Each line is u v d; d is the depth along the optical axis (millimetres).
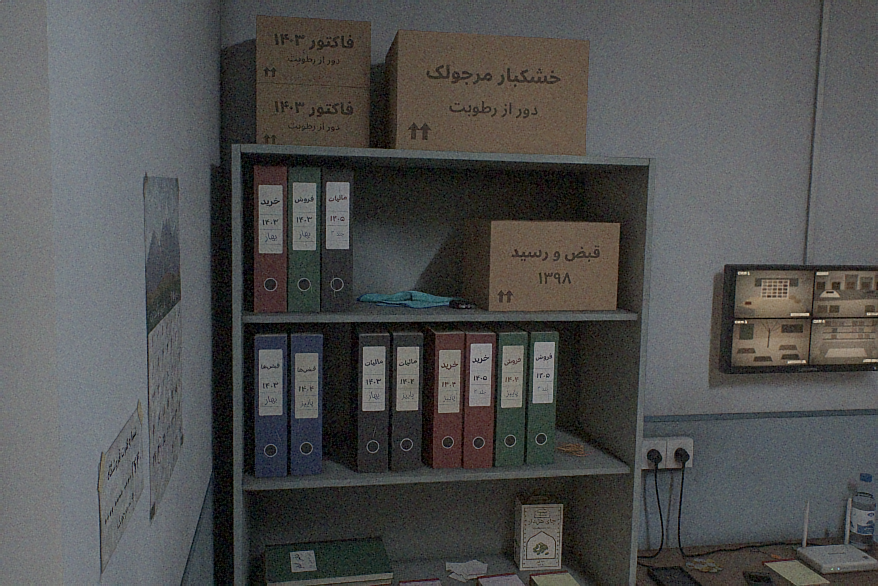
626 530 1921
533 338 1865
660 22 2193
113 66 753
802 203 2334
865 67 2327
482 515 2235
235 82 1996
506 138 1775
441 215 2122
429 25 2073
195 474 1437
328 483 1760
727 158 2274
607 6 2159
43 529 579
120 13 784
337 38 1812
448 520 2217
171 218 1126
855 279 2286
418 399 1821
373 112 2069
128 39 824
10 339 561
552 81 1778
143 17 910
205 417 1614
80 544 634
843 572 2226
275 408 1755
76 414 622
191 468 1377
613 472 1890
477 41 1743
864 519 2367
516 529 2197
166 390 1078
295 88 1808
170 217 1116
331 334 2099
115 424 764
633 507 1887
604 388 2055
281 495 2119
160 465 1032
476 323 1989
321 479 1763
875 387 2449
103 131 712
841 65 2311
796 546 2398
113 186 754
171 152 1133
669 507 2356
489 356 1836
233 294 1658
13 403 566
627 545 1916
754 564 2268
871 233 2389
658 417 2313
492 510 2239
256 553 2123
